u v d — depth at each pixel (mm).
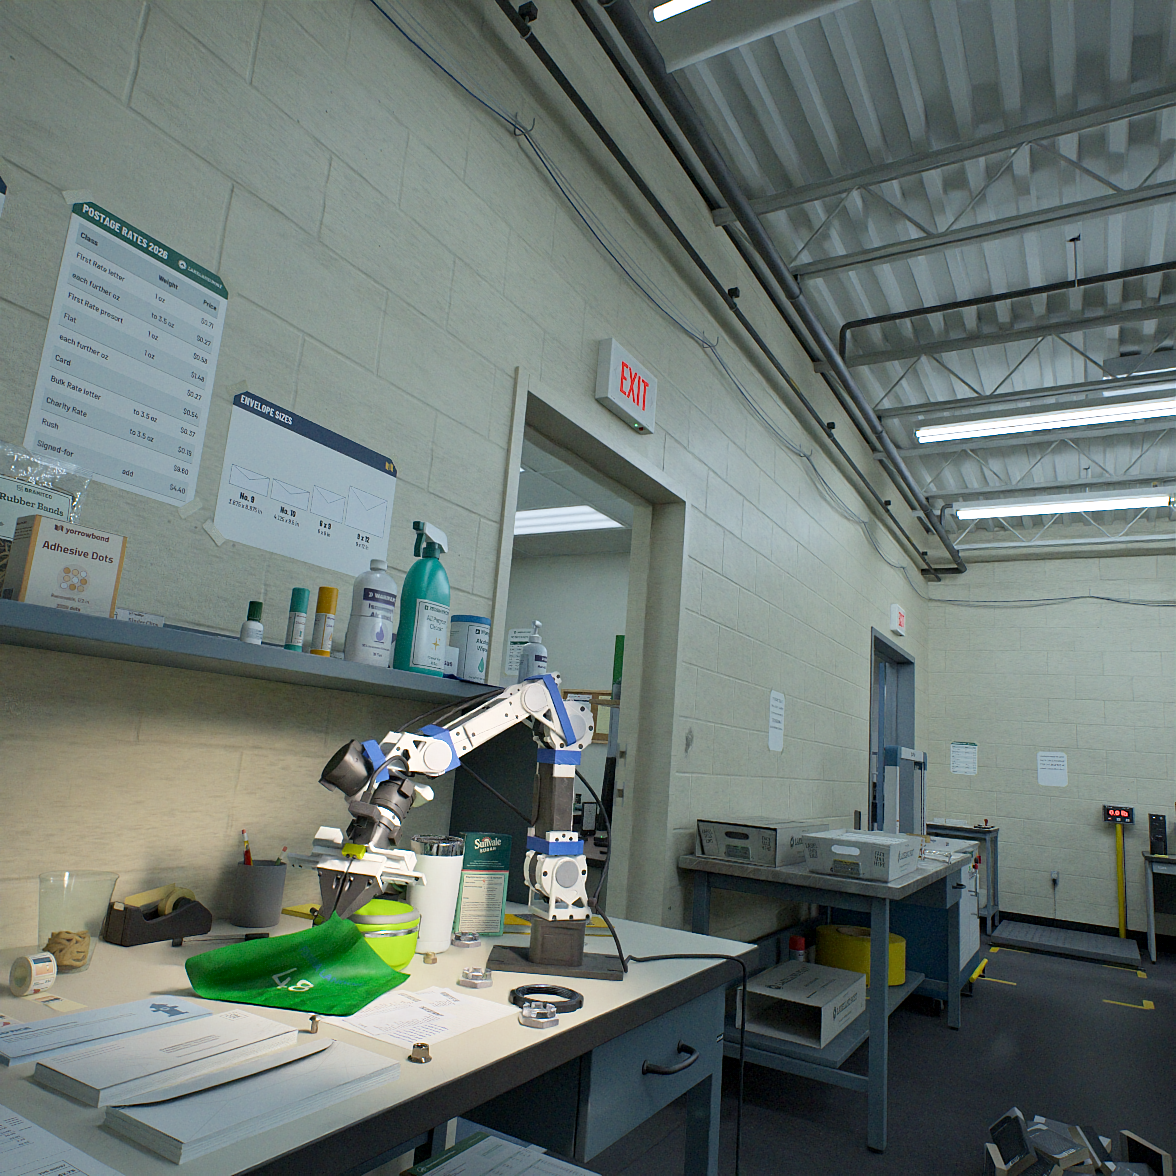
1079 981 5293
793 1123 2814
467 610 2121
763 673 3982
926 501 5740
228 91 1568
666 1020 1358
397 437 1924
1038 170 3254
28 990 1006
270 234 1640
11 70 1250
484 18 2253
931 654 7834
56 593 1036
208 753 1494
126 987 1078
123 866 1359
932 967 4239
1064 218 2908
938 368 4874
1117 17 2546
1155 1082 3514
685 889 3174
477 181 2206
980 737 7491
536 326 2423
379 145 1902
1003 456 6030
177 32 1482
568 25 2624
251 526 1583
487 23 2263
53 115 1299
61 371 1298
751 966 1605
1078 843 6969
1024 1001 4682
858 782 5475
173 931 1331
